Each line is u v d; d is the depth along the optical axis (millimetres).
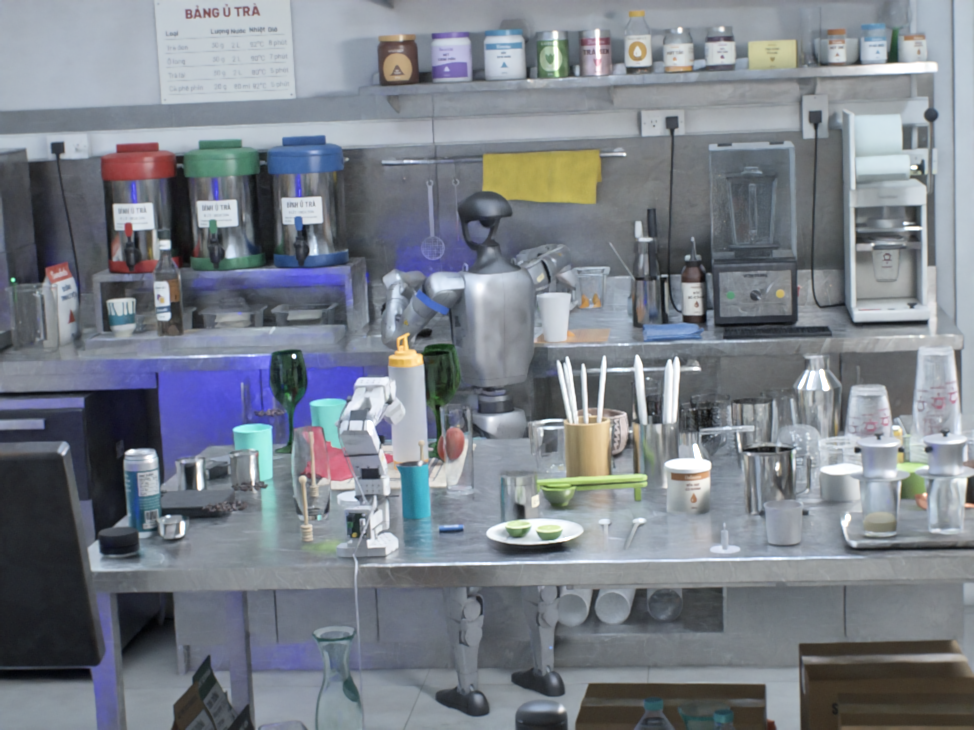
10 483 1760
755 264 5445
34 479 1756
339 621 5529
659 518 3473
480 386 5090
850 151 5345
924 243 5408
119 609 5704
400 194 5920
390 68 5642
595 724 3910
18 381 5513
